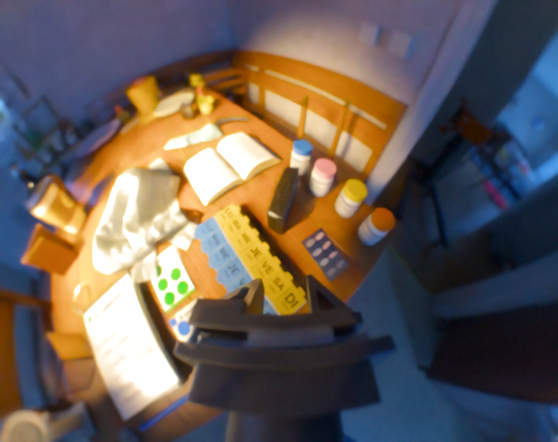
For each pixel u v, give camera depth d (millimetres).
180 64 829
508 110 1796
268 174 370
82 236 257
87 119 608
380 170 745
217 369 53
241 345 66
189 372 174
